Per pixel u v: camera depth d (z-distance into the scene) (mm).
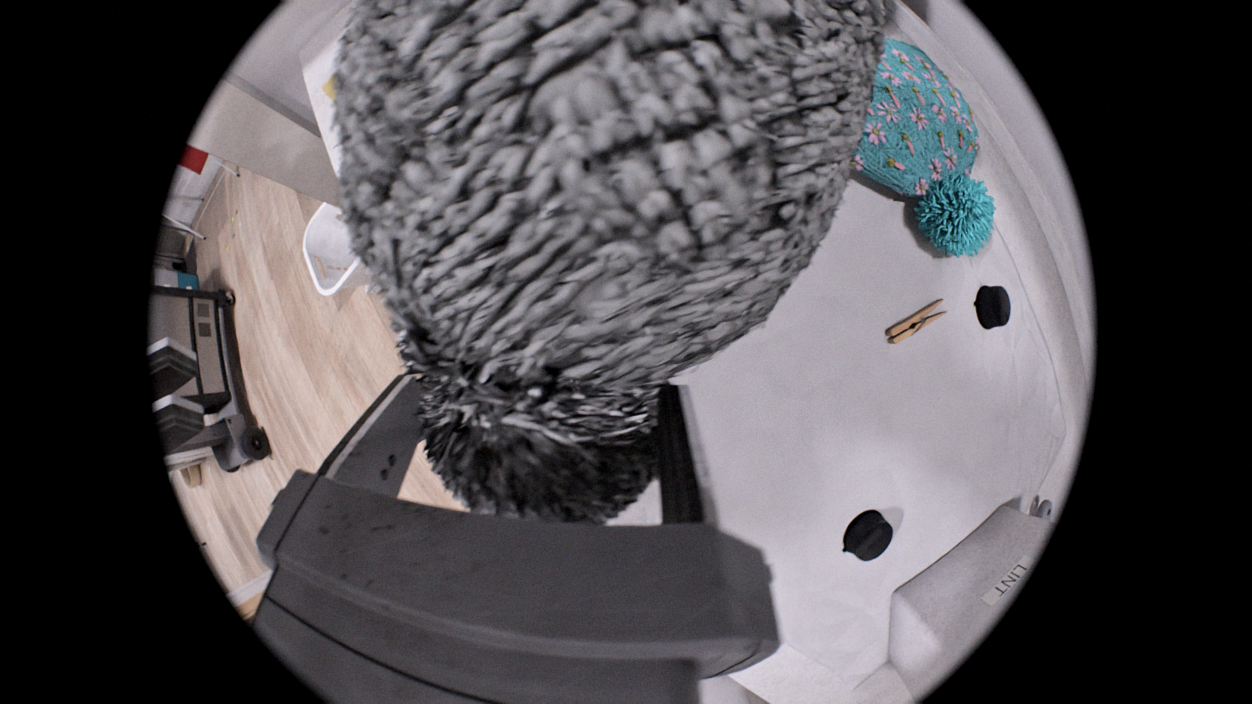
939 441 239
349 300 1251
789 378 251
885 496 242
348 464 78
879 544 219
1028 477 224
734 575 51
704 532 56
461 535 53
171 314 824
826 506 246
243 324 1313
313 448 1258
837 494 246
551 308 66
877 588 239
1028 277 232
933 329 242
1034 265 231
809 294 251
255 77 267
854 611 239
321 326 1261
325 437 1252
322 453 1254
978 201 174
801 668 241
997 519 214
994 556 175
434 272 64
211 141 252
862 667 233
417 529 53
